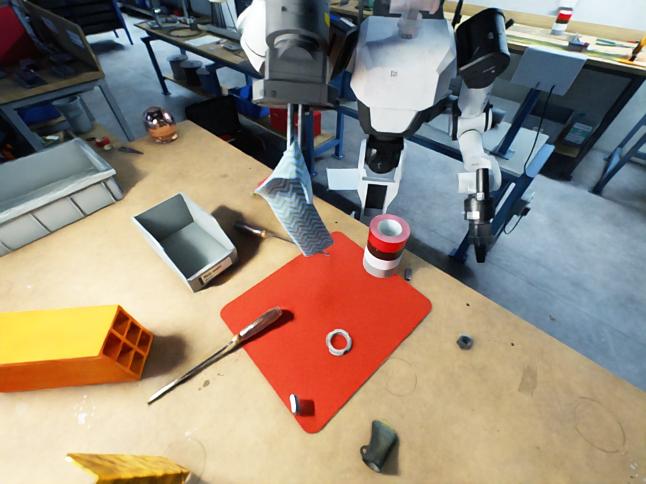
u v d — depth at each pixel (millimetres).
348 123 3292
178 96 3741
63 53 2094
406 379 625
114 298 751
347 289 769
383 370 637
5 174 947
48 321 545
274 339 677
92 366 538
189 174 1107
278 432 560
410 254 855
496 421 575
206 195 1026
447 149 1699
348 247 865
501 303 1781
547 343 680
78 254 846
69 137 2663
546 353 664
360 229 921
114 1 4716
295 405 559
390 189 1140
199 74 3143
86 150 995
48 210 863
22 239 851
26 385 584
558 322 1700
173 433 558
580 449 545
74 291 764
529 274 1926
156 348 666
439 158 2833
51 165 1024
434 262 1987
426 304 741
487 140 1618
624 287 1864
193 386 613
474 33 762
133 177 1093
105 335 528
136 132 3125
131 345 600
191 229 910
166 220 855
